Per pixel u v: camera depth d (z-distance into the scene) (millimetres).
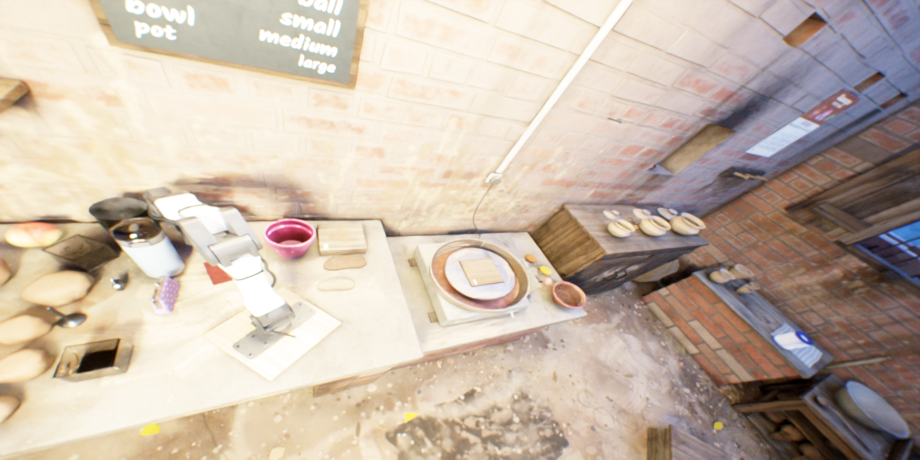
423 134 964
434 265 1252
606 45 856
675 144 1431
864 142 1875
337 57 682
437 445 1358
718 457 1554
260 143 834
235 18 573
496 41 761
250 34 601
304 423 1269
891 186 1713
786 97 1335
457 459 1343
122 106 665
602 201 1776
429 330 1143
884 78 1420
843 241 1918
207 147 805
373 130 898
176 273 843
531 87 915
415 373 1560
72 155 727
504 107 954
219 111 729
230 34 592
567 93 975
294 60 663
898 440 1711
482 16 699
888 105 1701
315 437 1247
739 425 1965
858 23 1051
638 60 933
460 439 1403
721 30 919
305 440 1230
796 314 2158
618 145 1310
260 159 881
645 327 2365
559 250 1705
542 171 1330
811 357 1910
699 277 2206
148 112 690
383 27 665
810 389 1827
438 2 650
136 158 777
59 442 575
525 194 1460
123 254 856
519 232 1793
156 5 528
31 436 567
